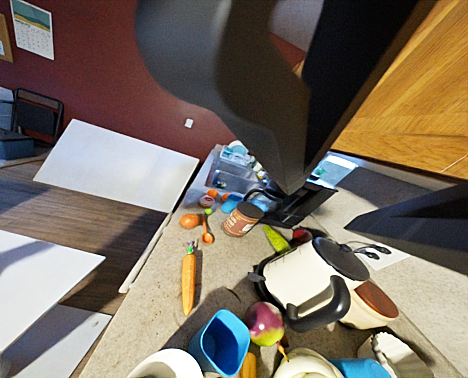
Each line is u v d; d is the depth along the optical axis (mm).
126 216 1439
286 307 323
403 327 355
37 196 1297
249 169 1606
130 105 1771
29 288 291
